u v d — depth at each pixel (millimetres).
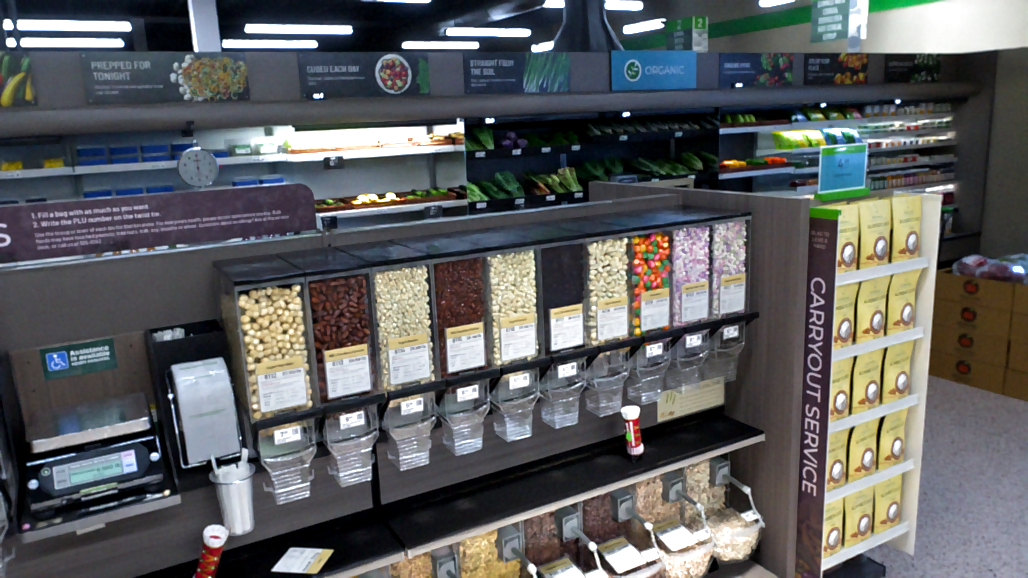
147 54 4461
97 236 1775
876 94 7260
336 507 1928
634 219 2252
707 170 6683
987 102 8034
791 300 2254
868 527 2502
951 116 8385
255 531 1834
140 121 4264
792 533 2410
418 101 5054
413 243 1992
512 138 5758
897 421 2503
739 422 2464
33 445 1511
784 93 6664
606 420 2316
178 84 4567
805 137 7416
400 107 4985
